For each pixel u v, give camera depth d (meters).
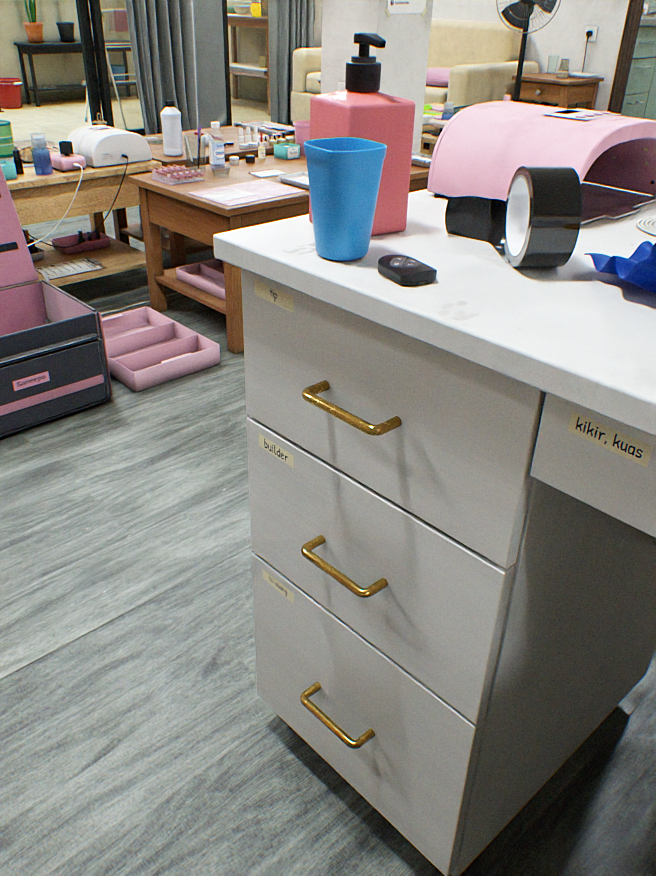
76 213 2.483
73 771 1.089
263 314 0.782
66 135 5.555
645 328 0.577
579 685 0.953
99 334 1.969
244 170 2.508
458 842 0.871
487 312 0.599
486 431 0.611
